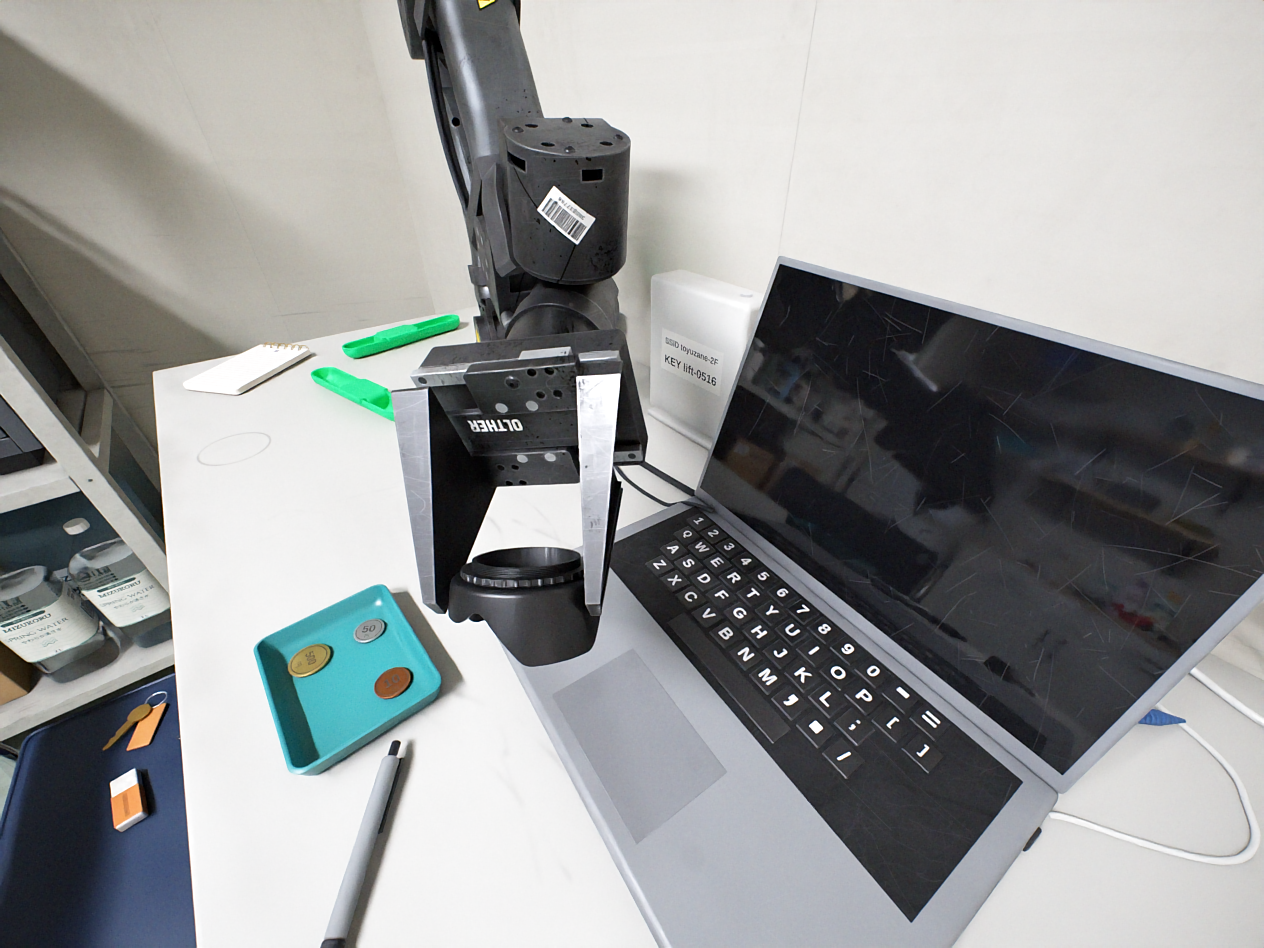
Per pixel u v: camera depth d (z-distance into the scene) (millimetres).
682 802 275
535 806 288
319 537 465
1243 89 274
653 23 547
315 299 1310
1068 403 265
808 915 237
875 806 274
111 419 1052
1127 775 304
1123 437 249
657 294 576
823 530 385
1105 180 327
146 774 561
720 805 274
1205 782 301
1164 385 237
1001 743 301
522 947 239
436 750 312
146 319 1127
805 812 272
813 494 389
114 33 926
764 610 380
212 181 1093
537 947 239
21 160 926
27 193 947
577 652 211
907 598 338
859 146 433
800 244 510
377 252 1349
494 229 280
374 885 258
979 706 308
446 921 247
